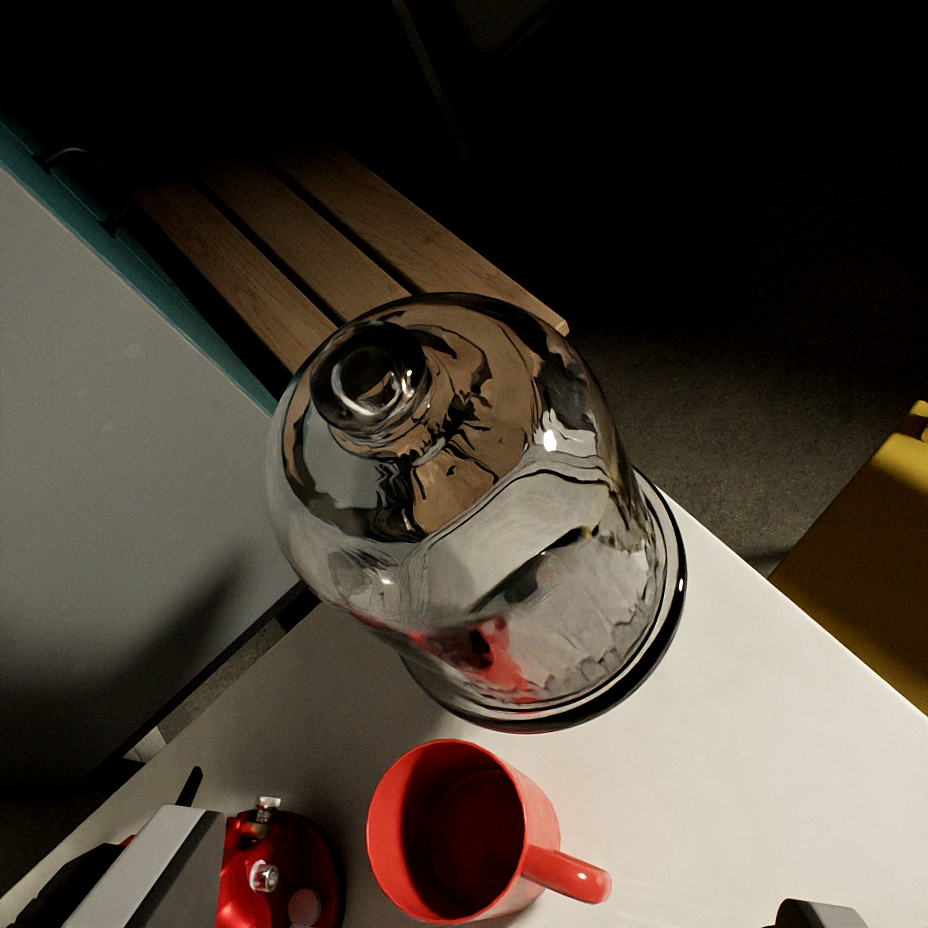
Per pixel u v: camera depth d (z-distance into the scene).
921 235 1.368
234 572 0.902
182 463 0.765
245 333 1.617
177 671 0.947
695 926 0.437
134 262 0.851
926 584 0.735
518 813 0.484
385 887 0.416
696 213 1.530
